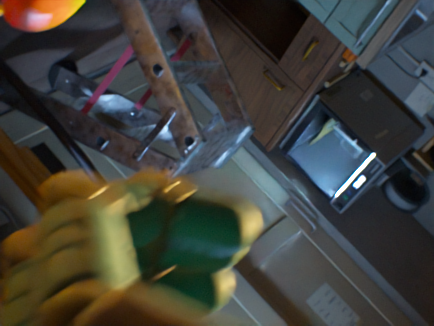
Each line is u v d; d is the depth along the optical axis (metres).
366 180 3.024
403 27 2.713
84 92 2.800
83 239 0.116
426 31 3.000
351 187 3.090
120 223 0.137
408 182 3.133
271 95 3.128
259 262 2.997
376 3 2.460
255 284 2.925
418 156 2.989
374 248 3.212
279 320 2.825
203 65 2.475
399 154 3.014
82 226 0.120
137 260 0.162
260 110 3.204
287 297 2.957
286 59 2.998
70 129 2.423
